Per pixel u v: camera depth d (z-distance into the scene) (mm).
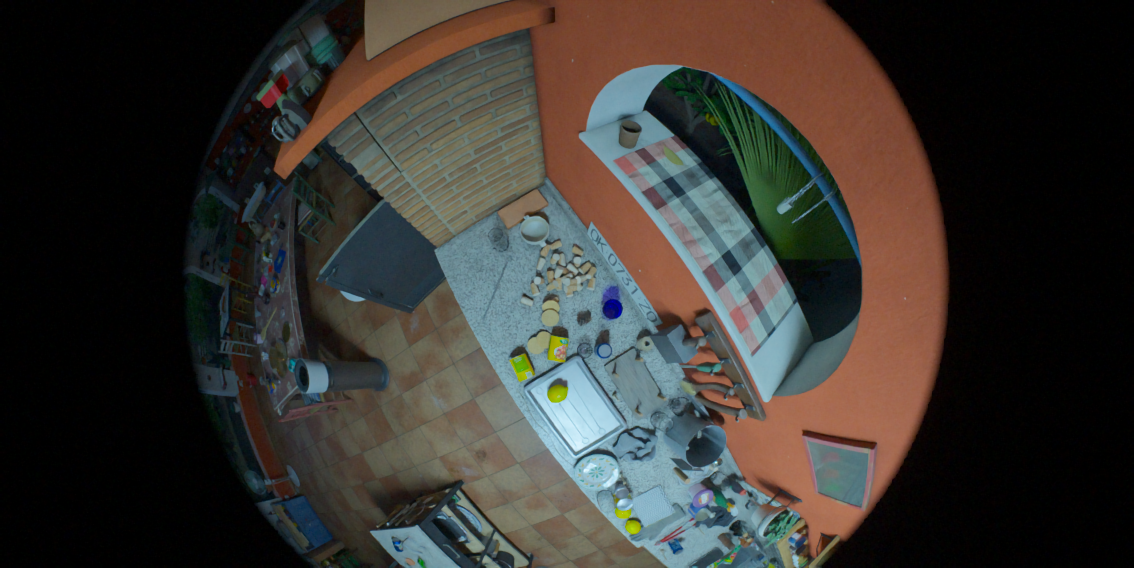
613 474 943
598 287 1198
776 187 709
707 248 593
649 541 843
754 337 536
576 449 1014
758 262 584
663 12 217
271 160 2403
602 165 736
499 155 968
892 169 80
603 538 1548
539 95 772
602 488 921
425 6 309
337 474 1581
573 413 1059
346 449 1699
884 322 150
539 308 1177
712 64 235
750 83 208
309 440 1656
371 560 1155
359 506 1485
